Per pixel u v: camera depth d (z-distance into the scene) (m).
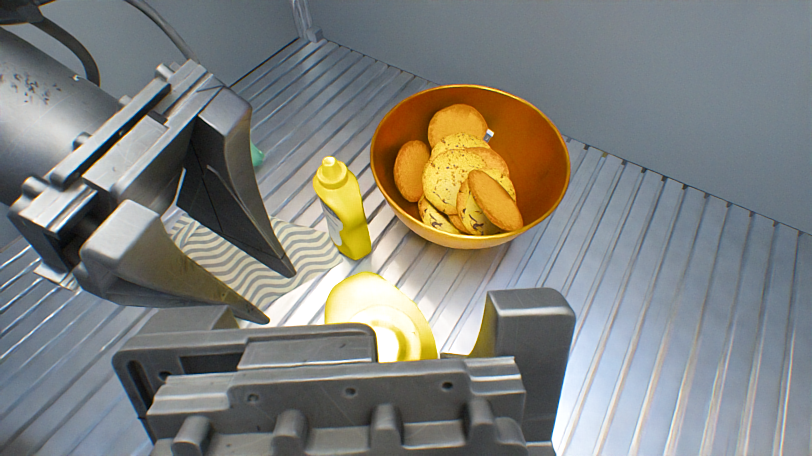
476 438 0.077
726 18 0.491
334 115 0.804
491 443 0.078
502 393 0.079
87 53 0.184
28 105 0.127
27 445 0.473
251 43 0.843
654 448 0.467
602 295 0.575
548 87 0.701
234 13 0.776
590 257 0.609
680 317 0.555
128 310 0.567
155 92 0.130
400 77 0.860
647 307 0.569
